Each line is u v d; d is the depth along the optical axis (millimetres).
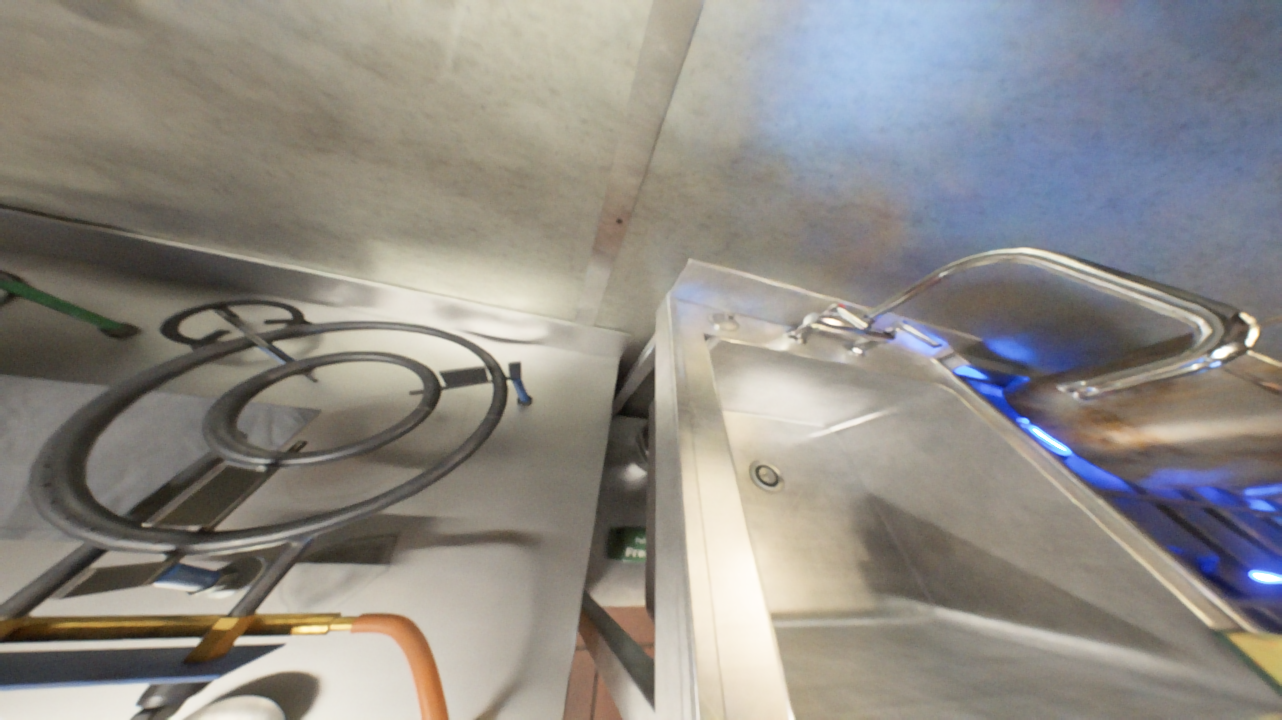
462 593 339
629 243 453
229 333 498
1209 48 255
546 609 348
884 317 554
